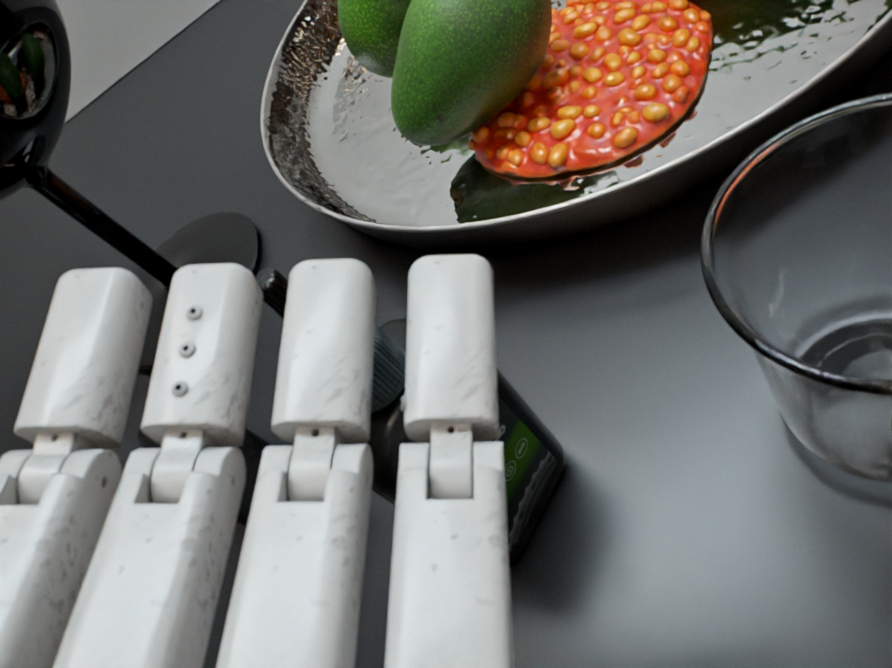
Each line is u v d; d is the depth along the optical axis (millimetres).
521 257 314
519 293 303
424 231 293
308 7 476
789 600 197
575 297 288
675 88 306
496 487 92
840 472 208
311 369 103
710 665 197
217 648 279
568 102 335
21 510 94
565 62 350
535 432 224
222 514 97
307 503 92
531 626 226
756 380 234
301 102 451
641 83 317
